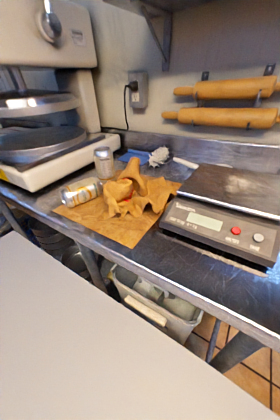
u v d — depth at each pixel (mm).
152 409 289
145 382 313
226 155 666
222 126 597
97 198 562
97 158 566
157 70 651
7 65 503
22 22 495
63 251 1080
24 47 513
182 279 327
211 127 659
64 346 362
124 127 866
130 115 812
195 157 736
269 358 894
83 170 747
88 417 287
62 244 1048
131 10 498
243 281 317
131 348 353
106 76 770
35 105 539
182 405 291
